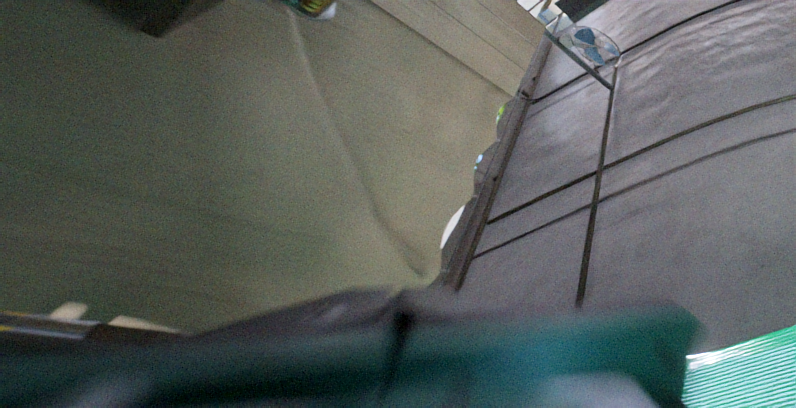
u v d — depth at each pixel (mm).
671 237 1970
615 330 59
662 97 2775
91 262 855
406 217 1455
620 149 2649
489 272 2485
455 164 1677
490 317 56
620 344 60
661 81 2901
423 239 1462
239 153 1117
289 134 1224
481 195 2955
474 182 2961
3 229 791
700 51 2944
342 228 1235
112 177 928
